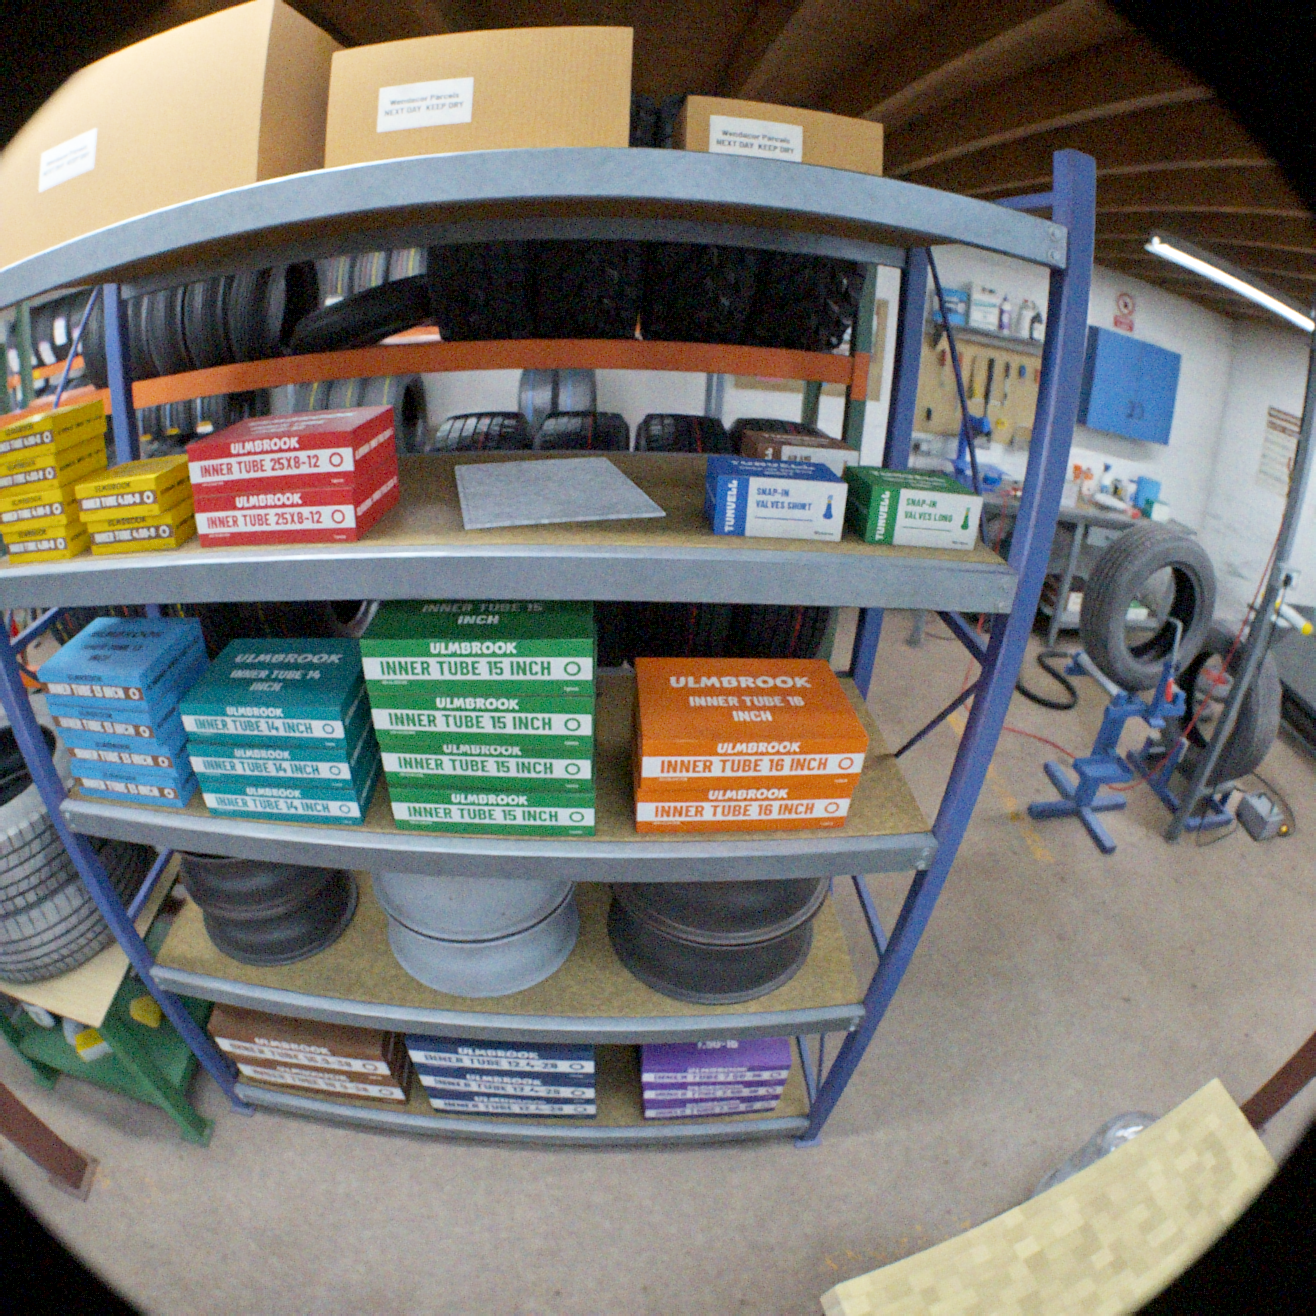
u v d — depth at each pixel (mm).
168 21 911
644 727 936
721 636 1512
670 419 1528
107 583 731
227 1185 1209
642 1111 1468
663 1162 1444
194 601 751
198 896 1139
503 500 900
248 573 739
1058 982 1864
